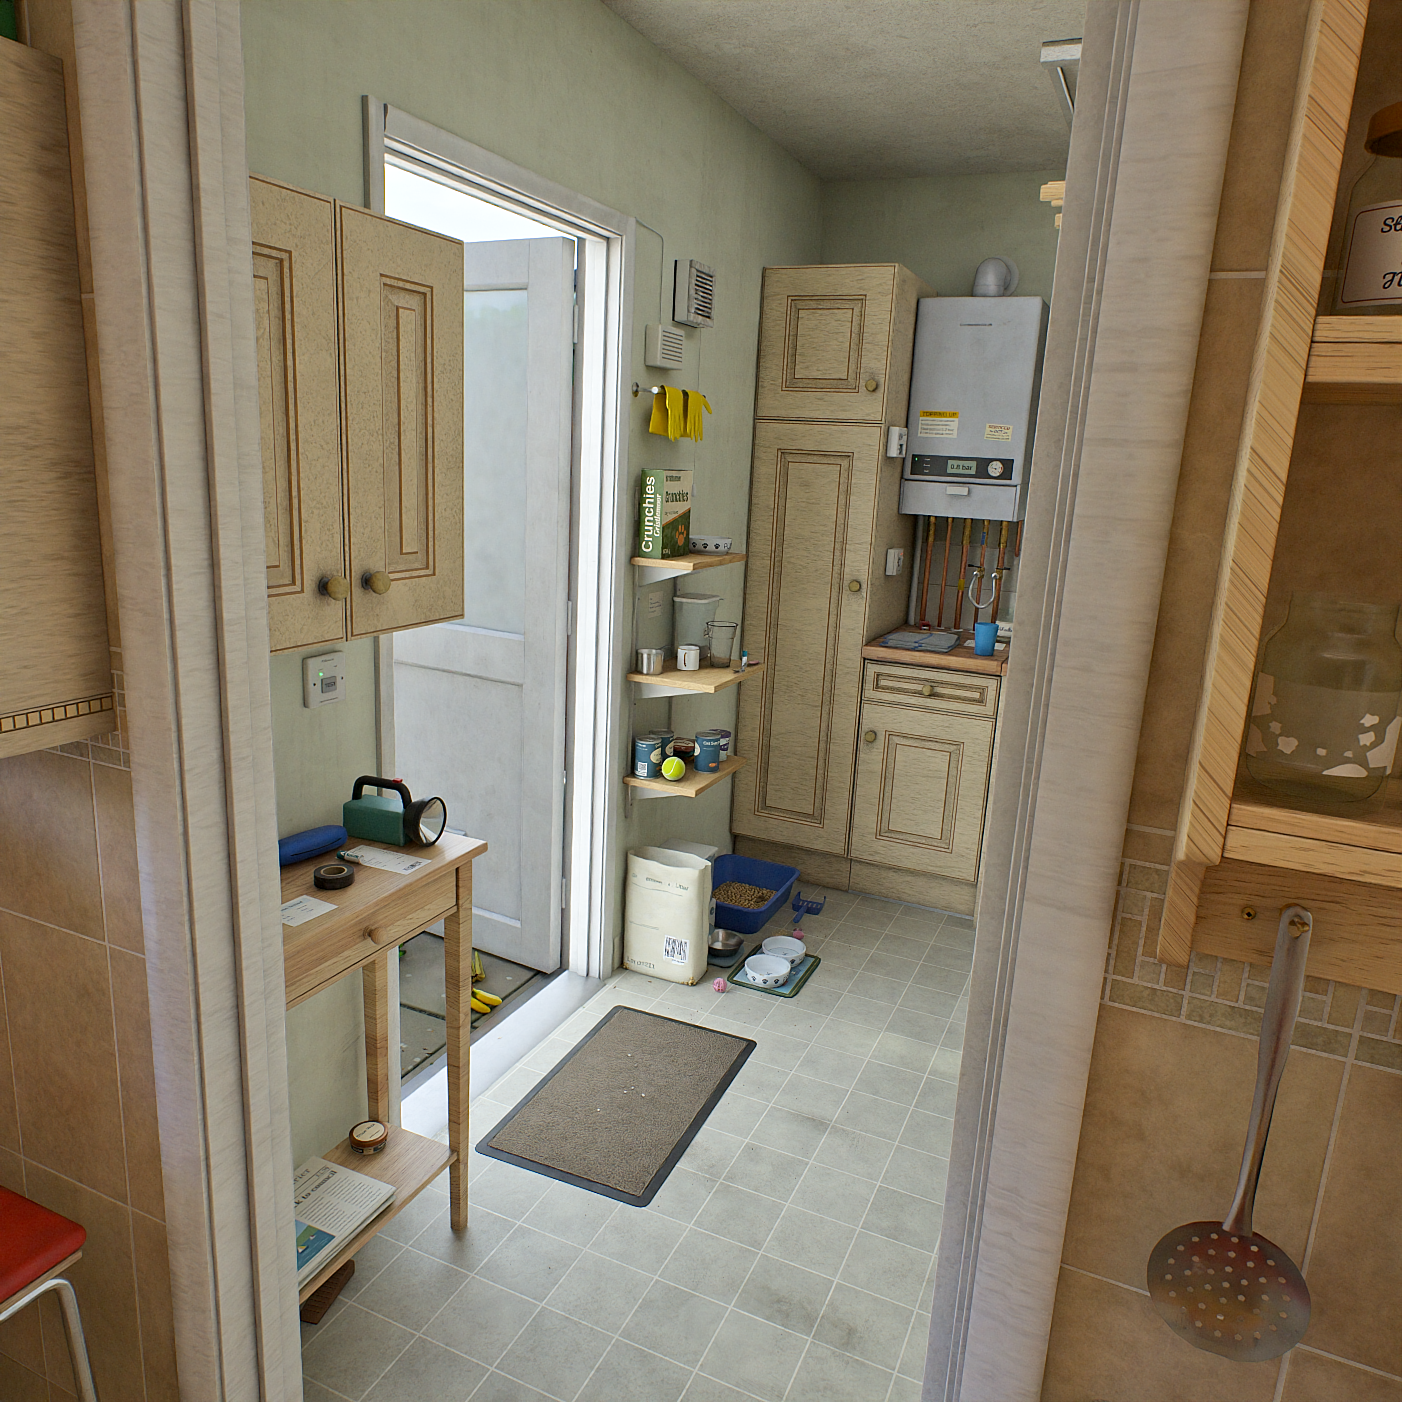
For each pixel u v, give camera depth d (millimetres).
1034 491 830
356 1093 2116
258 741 1207
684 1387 1738
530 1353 1788
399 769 3215
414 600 1700
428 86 1905
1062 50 2449
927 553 3860
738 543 3549
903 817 3555
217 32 1033
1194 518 675
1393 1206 703
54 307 1027
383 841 1867
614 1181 2208
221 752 1161
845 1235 2096
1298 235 486
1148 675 691
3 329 987
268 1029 1285
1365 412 627
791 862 3828
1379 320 481
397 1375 1733
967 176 3630
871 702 3526
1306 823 533
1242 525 518
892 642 3470
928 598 3946
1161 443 660
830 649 3558
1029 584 845
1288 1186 729
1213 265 645
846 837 3656
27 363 1011
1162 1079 751
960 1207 975
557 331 2641
